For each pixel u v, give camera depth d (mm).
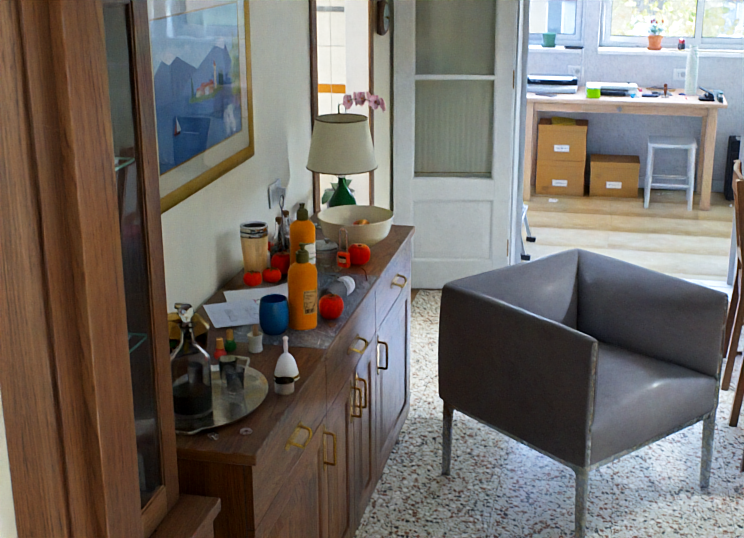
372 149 3785
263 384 2599
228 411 2463
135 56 1894
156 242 2026
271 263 3404
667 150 7985
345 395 3099
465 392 3728
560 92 7587
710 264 6325
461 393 3746
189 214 3038
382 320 3544
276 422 2419
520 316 3457
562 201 7708
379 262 3534
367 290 3267
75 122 980
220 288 3286
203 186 3056
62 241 997
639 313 3776
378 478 3643
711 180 7409
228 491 2328
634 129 7988
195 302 3124
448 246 5813
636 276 3856
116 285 1083
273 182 3768
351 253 3484
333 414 2973
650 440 3570
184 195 2925
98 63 1016
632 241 6767
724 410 4460
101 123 1030
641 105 7302
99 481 1084
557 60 7954
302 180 4116
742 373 4245
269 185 3726
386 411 3713
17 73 917
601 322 3882
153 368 2066
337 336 2914
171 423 2152
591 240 6786
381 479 3908
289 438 2557
